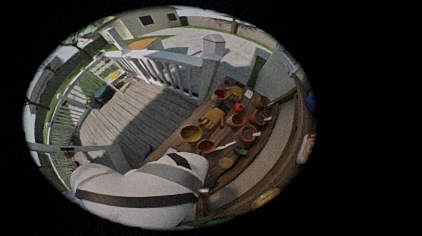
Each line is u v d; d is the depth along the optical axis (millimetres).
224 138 461
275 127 334
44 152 202
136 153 1362
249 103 480
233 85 531
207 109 522
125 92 1736
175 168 75
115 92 1801
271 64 616
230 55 1615
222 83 549
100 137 1570
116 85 1868
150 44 1045
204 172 88
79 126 1806
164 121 1426
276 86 470
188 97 1364
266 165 212
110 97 1792
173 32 2767
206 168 98
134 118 1530
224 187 313
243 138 373
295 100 163
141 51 731
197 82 1516
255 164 292
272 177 67
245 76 1387
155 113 1487
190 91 1129
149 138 1394
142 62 965
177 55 601
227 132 466
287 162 59
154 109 1509
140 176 62
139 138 1438
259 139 372
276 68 463
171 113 1441
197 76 1553
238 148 408
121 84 1840
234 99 498
